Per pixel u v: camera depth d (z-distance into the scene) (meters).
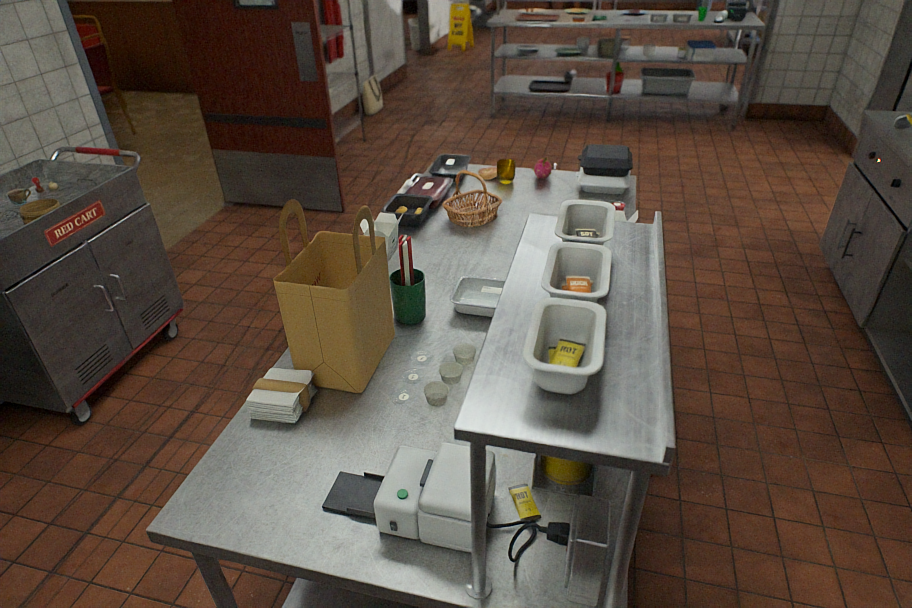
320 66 3.745
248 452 1.310
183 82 7.204
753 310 3.186
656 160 5.013
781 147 5.183
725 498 2.205
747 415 2.550
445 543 1.091
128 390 2.794
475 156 5.209
